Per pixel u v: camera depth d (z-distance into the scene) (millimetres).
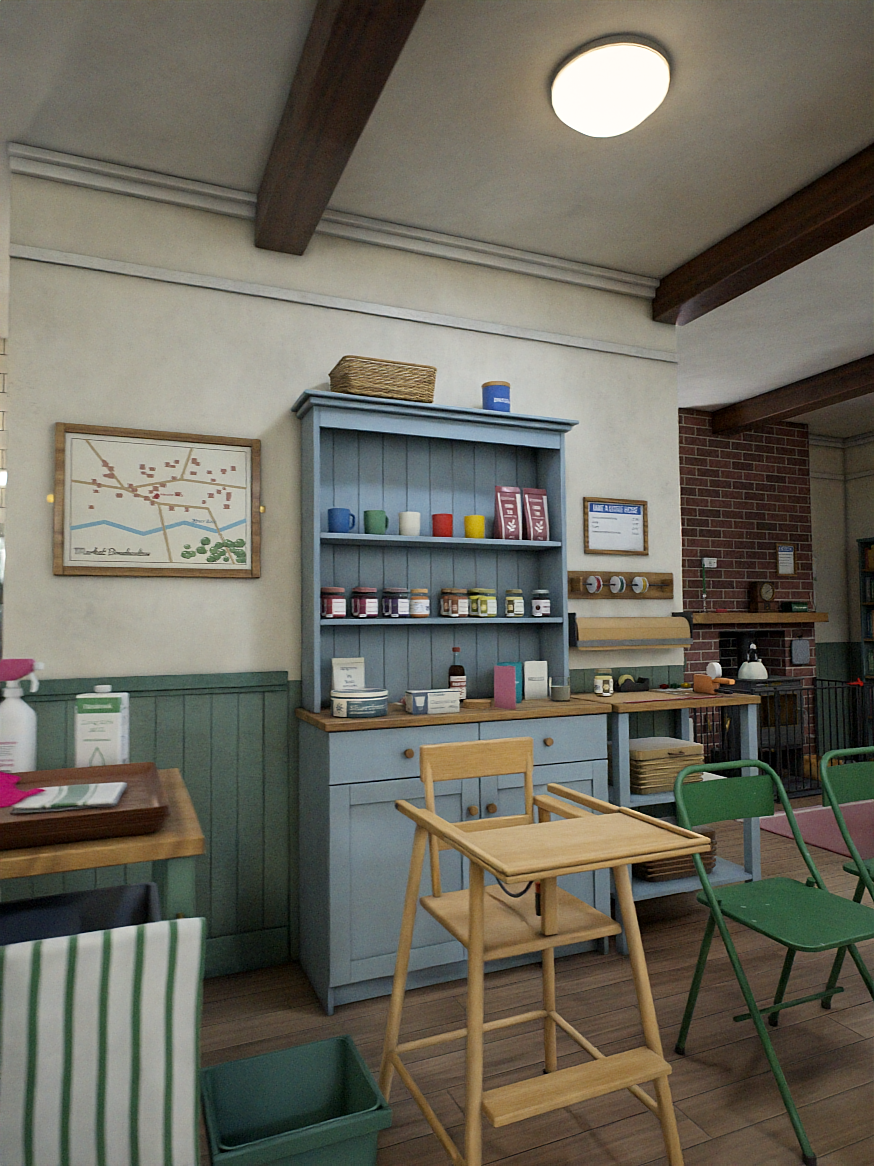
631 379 3341
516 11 1870
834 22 1914
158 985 1066
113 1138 1038
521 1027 2197
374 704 2394
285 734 2667
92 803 1224
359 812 2325
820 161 2497
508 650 3015
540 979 2489
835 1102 1844
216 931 2545
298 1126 1565
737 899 1984
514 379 3104
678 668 3371
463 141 2375
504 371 3087
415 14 1670
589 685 3180
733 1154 1668
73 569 2404
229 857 2573
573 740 2634
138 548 2492
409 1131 1753
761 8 1868
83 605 2430
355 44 1755
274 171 2342
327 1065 1601
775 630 5658
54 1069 1014
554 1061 1950
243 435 2656
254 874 2603
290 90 2122
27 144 2370
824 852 3807
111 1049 1041
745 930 2865
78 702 1525
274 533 2684
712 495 5472
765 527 5663
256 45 1972
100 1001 1038
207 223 2641
